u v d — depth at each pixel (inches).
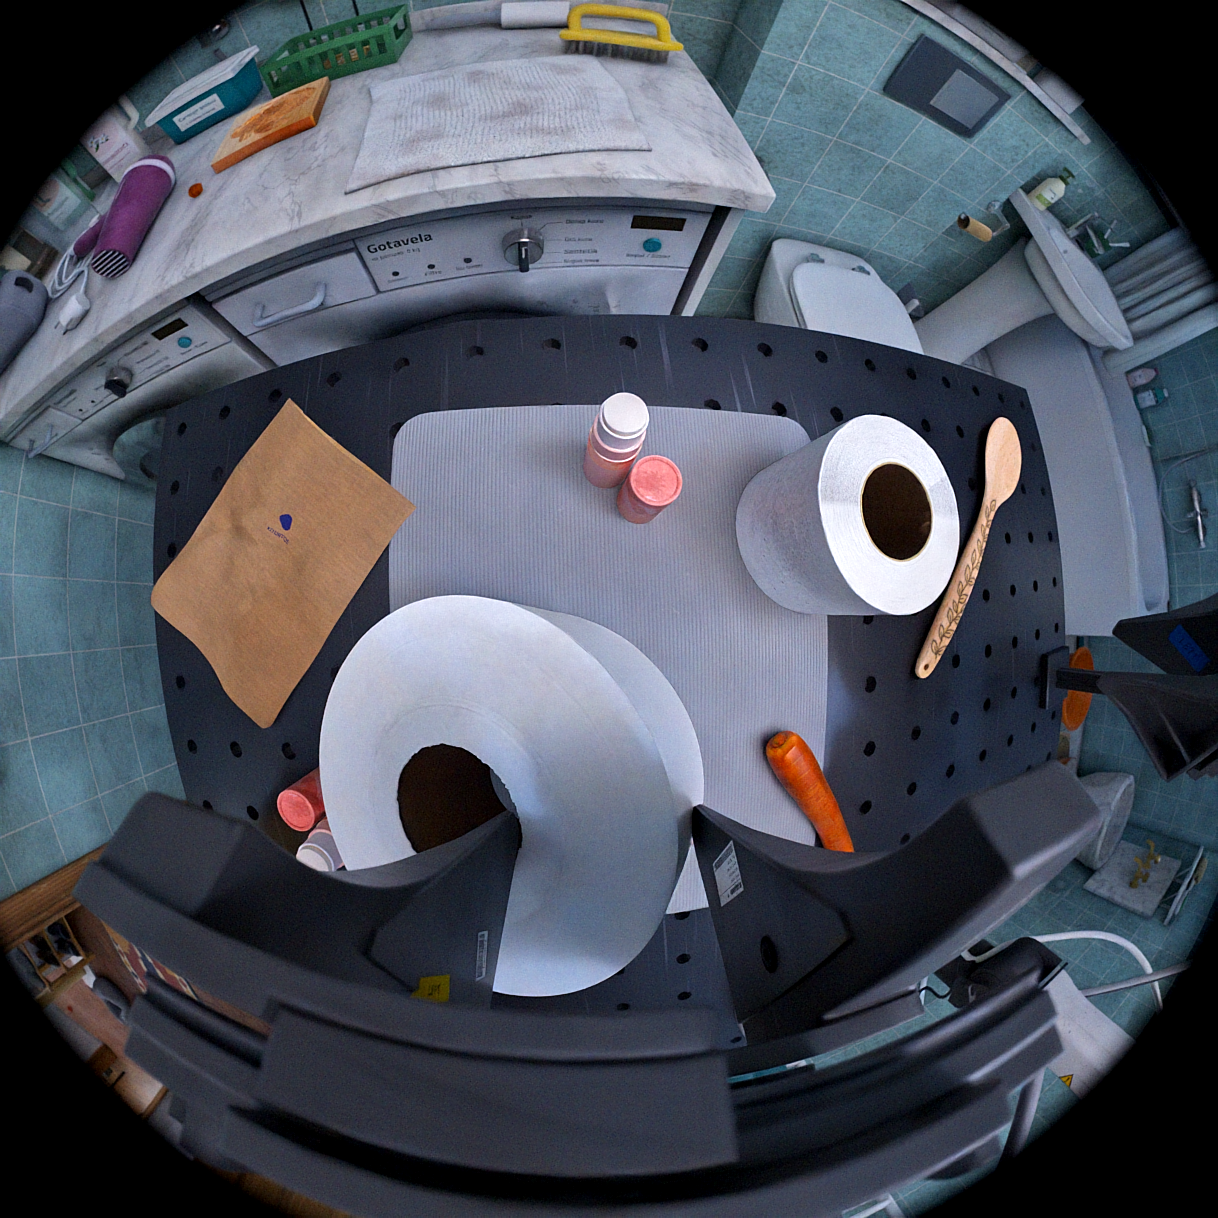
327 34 7.32
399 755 5.54
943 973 9.72
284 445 9.25
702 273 18.38
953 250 33.40
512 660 5.13
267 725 9.39
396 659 5.73
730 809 10.62
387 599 10.03
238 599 9.49
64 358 8.17
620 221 14.49
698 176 11.23
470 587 10.09
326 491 9.66
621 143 10.77
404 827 5.46
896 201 23.68
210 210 9.16
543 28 10.87
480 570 10.12
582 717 4.78
